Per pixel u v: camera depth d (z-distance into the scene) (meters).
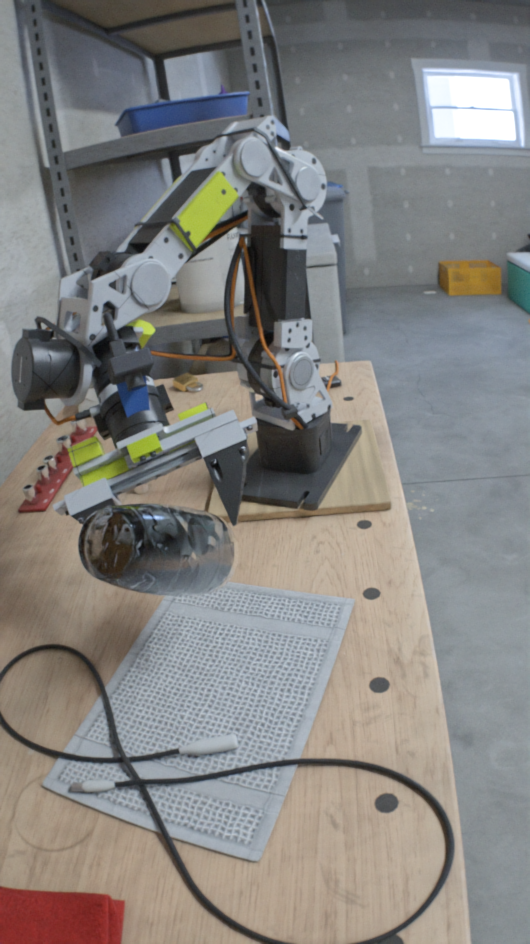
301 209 0.621
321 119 4.295
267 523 0.719
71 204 1.107
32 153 1.038
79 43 1.213
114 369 0.468
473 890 0.960
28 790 0.424
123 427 0.525
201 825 0.388
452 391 3.014
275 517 0.723
